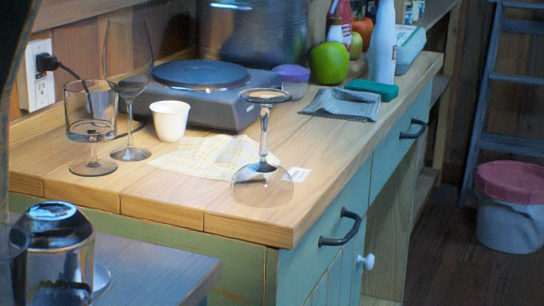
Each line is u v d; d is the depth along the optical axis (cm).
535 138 337.4
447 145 352.8
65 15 139.6
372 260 158.6
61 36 142.4
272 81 154.1
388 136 169.7
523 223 289.0
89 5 146.1
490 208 293.4
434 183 350.8
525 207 284.4
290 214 110.7
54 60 132.1
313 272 128.9
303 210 112.2
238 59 166.0
